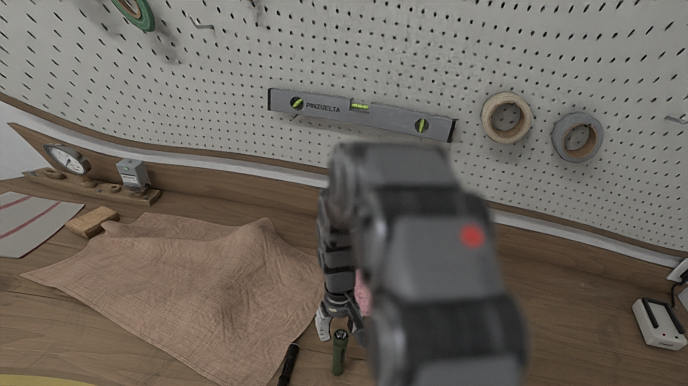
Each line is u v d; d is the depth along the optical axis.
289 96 0.799
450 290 0.151
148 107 0.878
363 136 0.888
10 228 0.874
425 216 0.163
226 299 0.794
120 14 0.769
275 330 0.788
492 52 0.702
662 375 0.867
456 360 0.146
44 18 0.818
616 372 0.851
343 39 0.720
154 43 0.781
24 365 0.652
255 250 0.851
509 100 0.725
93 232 0.896
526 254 1.088
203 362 0.712
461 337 0.146
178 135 0.929
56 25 0.818
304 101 0.804
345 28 0.704
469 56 0.714
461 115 0.817
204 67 0.792
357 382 0.735
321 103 0.804
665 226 0.936
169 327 0.749
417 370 0.142
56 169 1.069
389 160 0.187
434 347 0.143
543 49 0.688
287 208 1.077
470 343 0.147
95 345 0.697
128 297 0.763
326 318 0.568
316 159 0.949
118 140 0.955
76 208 0.963
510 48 0.693
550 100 0.754
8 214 0.903
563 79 0.720
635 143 0.793
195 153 0.965
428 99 0.800
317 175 1.007
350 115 0.816
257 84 0.812
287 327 0.798
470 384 0.146
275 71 0.785
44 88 0.910
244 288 0.832
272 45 0.743
